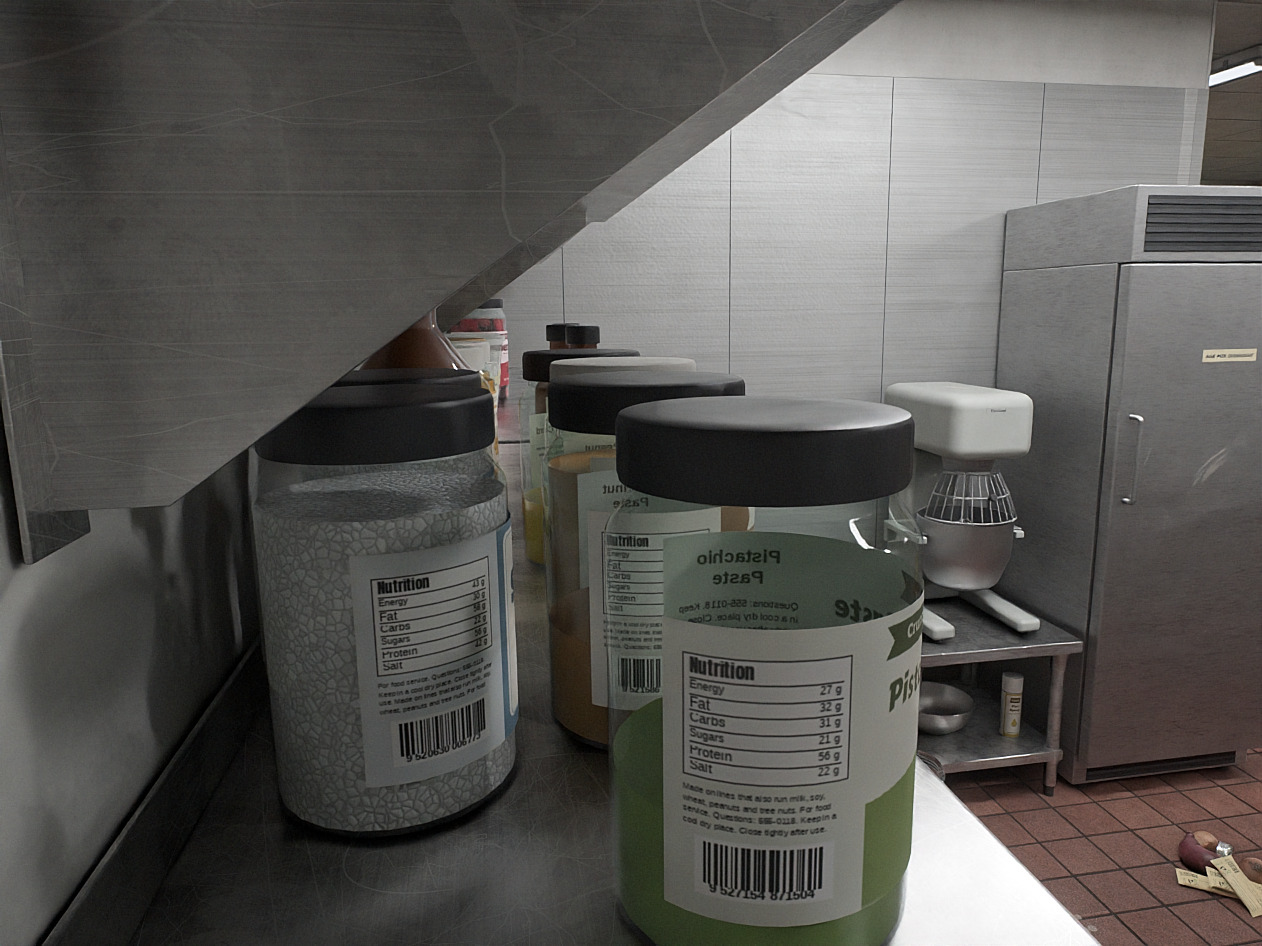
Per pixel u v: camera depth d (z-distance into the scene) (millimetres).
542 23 218
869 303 3052
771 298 2983
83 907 220
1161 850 2550
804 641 207
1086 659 2771
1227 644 2791
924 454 2968
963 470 2719
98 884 229
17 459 201
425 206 220
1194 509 2677
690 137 582
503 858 282
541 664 436
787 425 210
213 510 355
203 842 292
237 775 335
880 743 220
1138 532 2654
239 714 358
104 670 251
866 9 336
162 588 297
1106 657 2714
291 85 210
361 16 210
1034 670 3022
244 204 212
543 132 222
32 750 210
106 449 216
